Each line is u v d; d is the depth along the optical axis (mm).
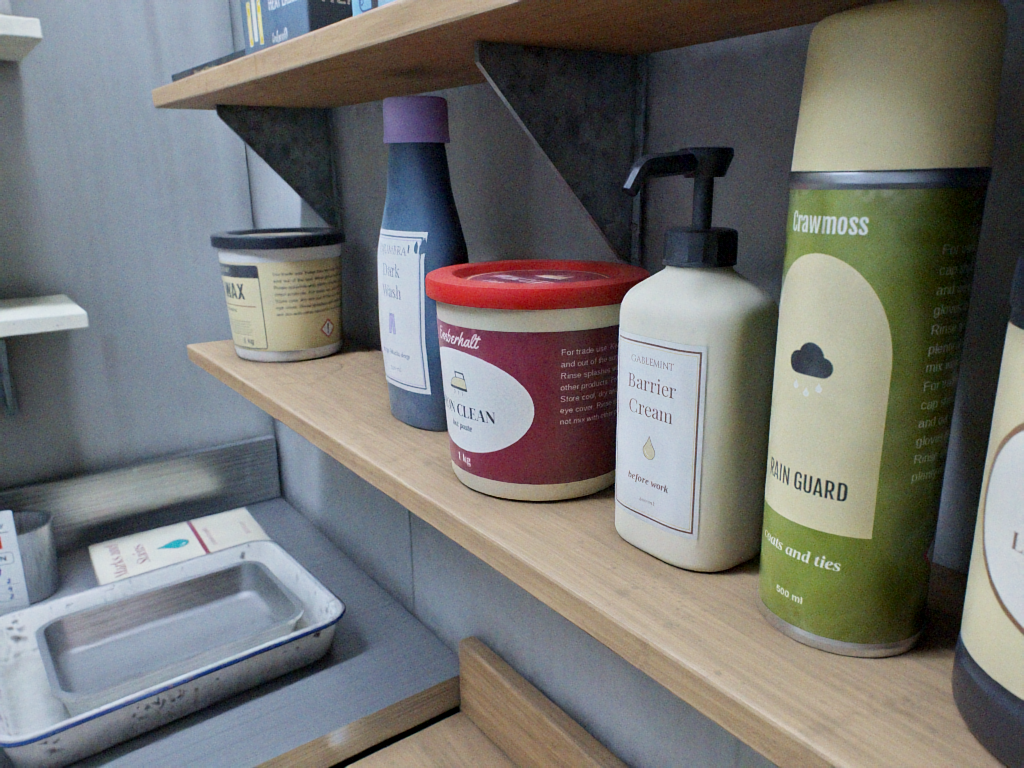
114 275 1042
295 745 697
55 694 704
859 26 261
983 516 259
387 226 571
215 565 939
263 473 1199
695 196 360
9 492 1009
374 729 740
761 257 440
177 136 1051
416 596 894
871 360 280
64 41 960
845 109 268
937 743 265
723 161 348
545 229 592
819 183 279
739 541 374
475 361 438
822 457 297
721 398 349
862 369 282
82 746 679
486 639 776
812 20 380
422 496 471
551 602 377
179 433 1133
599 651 627
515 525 427
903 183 262
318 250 786
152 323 1081
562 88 452
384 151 778
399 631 862
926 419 286
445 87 645
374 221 821
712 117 452
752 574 373
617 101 478
